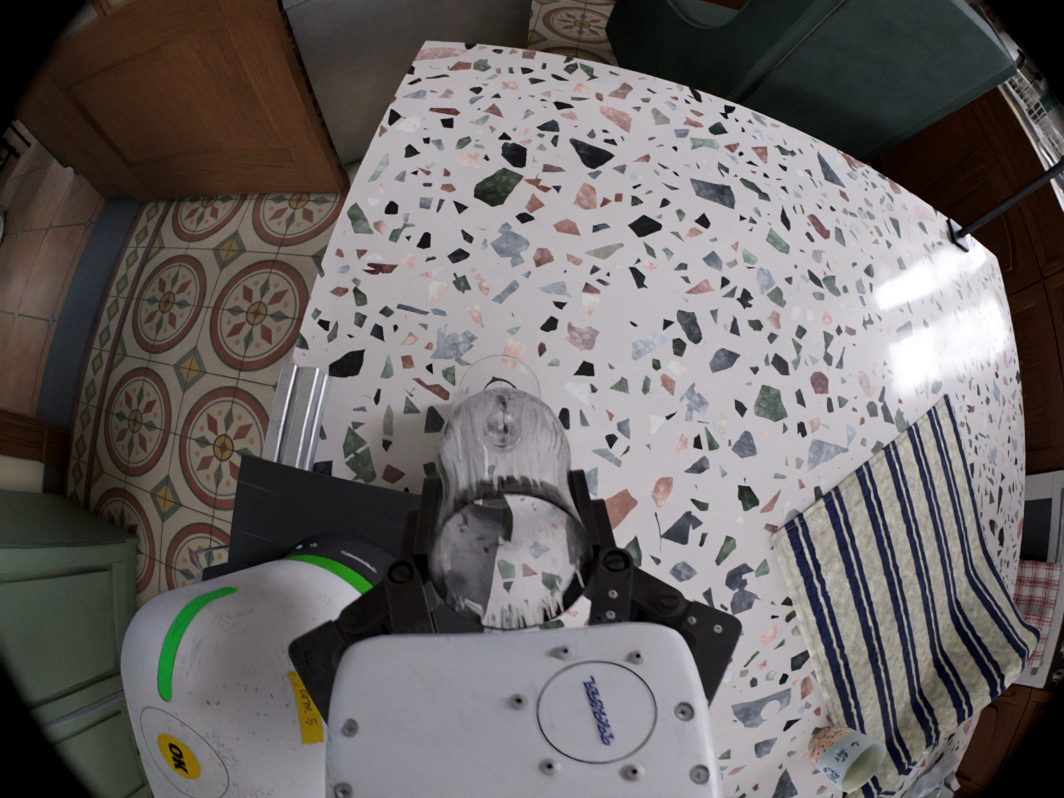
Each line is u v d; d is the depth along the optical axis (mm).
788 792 370
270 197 1215
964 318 556
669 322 476
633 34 991
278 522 350
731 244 508
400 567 138
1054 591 450
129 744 650
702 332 478
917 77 532
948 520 467
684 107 554
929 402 505
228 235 1176
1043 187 565
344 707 88
